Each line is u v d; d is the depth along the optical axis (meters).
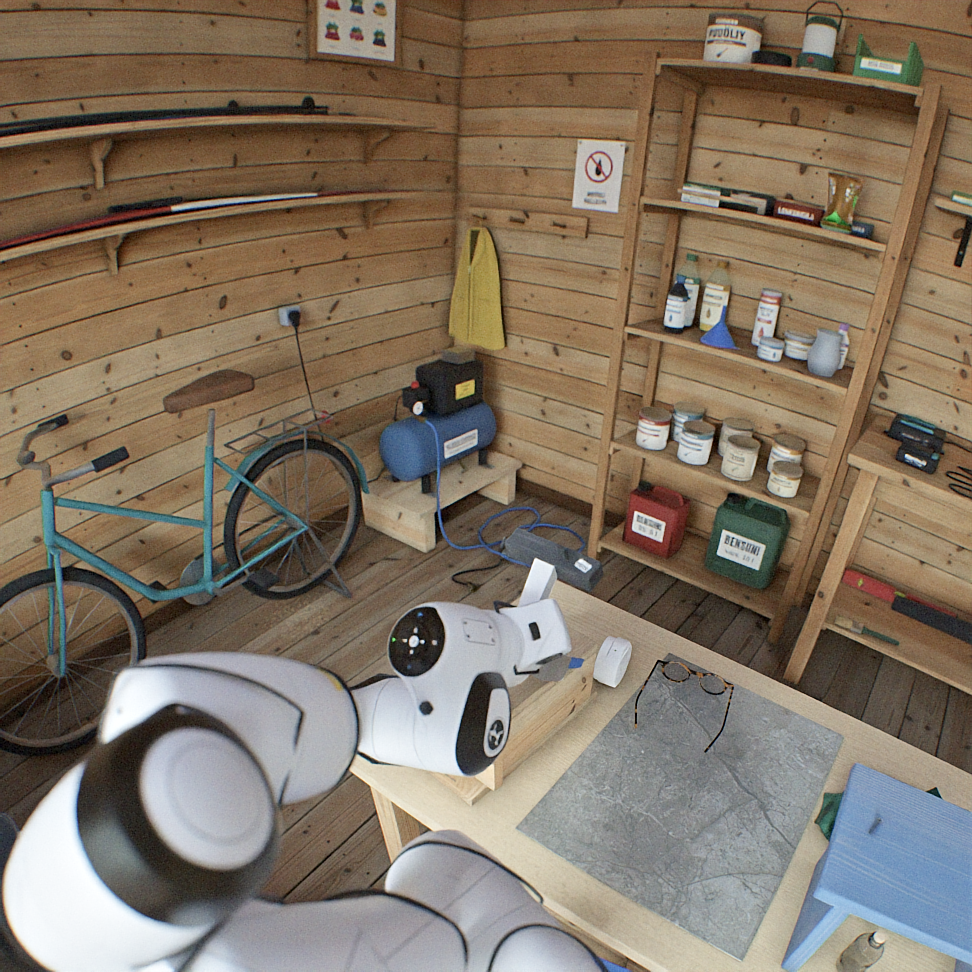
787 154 1.623
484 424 2.604
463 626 0.603
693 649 1.200
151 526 1.875
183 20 1.117
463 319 2.521
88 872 0.220
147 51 1.099
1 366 1.234
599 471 2.318
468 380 2.435
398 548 2.556
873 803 0.690
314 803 1.604
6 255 0.964
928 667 1.888
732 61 1.360
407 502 2.454
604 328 2.325
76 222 1.160
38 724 1.655
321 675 0.447
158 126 1.089
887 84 1.151
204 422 1.884
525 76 1.859
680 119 1.716
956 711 2.113
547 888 0.804
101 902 0.223
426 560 2.506
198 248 1.561
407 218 2.166
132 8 0.995
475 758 0.620
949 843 0.651
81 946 0.238
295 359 2.082
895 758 1.029
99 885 0.221
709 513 2.531
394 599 2.298
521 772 0.945
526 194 2.153
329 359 2.211
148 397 1.667
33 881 0.233
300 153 1.658
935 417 1.842
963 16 1.124
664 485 2.576
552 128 1.942
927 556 2.107
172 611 2.074
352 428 2.480
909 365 1.801
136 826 0.219
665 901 0.800
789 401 2.098
